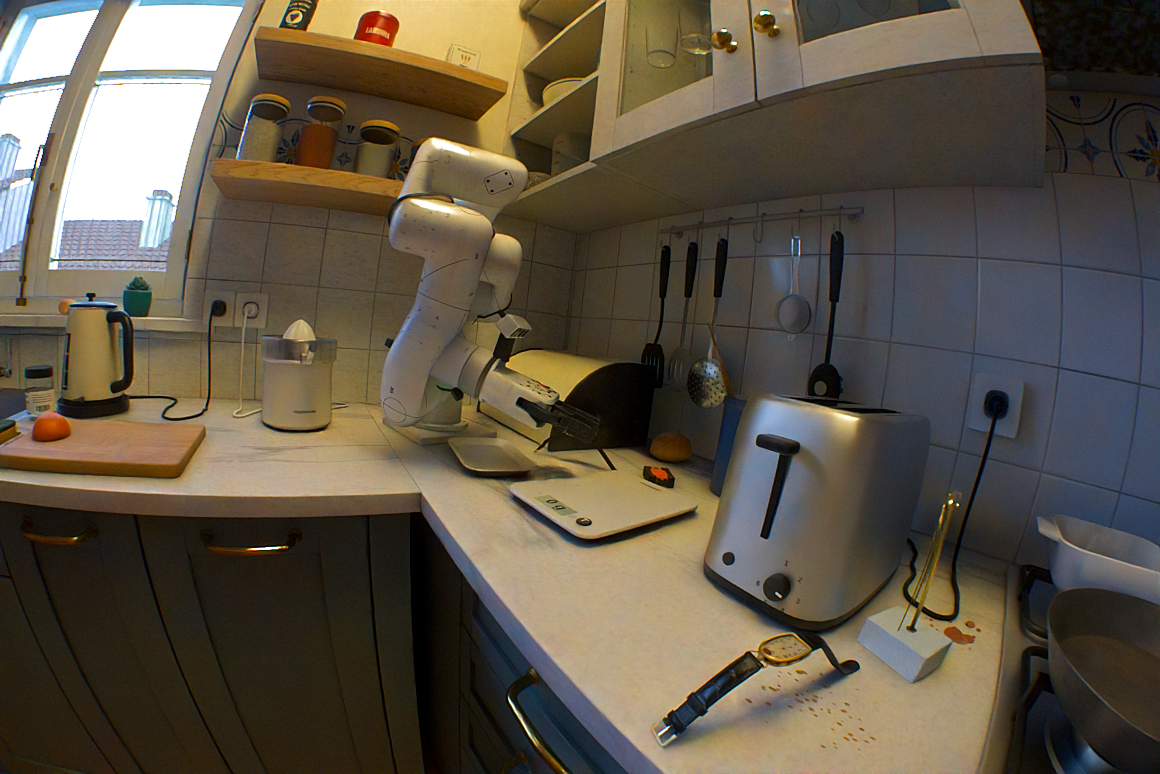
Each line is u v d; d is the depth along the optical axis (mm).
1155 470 151
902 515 319
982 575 332
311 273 935
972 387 439
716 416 878
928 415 502
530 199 1009
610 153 687
